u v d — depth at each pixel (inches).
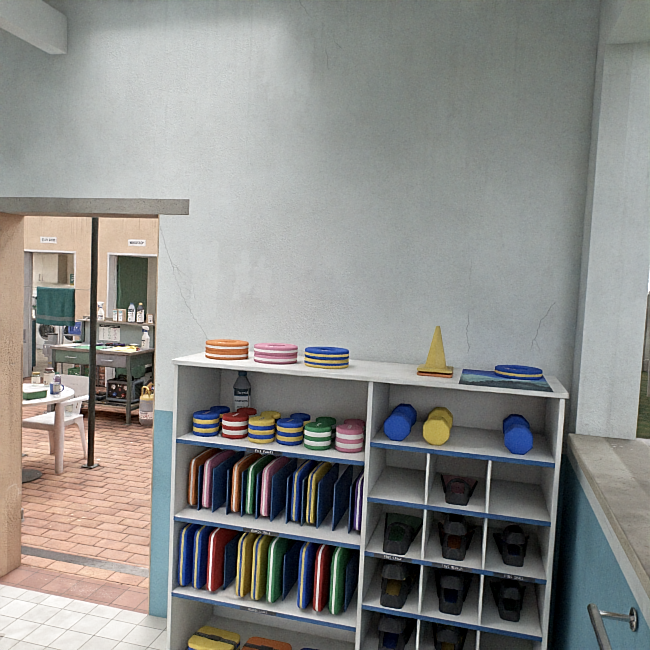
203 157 116.98
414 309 108.32
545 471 97.95
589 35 98.56
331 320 112.34
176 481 103.03
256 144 114.10
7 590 132.84
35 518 171.83
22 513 145.16
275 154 113.26
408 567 98.06
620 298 92.35
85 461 224.63
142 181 120.60
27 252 384.23
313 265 112.62
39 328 521.28
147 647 114.94
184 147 117.88
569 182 100.59
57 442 210.02
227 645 106.91
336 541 95.76
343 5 108.44
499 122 102.85
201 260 118.33
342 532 99.27
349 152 109.69
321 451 98.17
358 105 108.78
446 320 107.00
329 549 101.21
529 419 103.77
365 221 109.66
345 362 99.76
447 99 104.80
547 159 101.25
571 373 102.22
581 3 98.59
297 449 98.69
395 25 106.33
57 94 124.40
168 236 119.84
